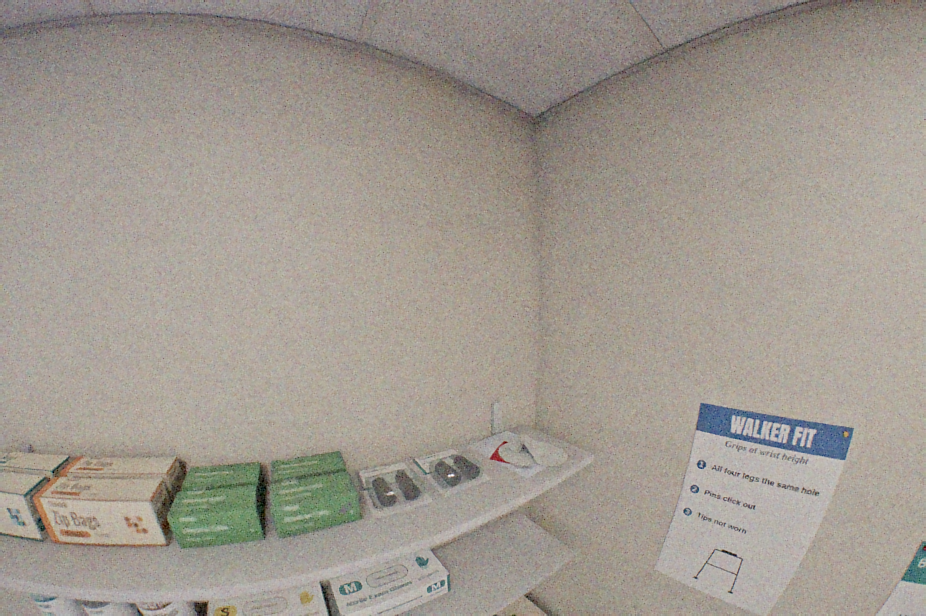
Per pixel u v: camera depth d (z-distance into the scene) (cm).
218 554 20.1
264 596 29.9
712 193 40.0
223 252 35.2
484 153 65.2
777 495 27.9
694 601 33.9
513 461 52.5
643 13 32.0
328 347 46.3
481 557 55.3
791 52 21.1
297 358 43.1
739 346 37.4
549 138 71.7
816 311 26.6
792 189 28.1
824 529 19.3
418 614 38.0
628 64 46.6
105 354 22.7
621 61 46.2
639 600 44.1
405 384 55.2
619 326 57.6
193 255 32.2
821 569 16.9
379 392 52.0
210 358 34.3
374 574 42.4
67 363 17.7
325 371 46.0
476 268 64.7
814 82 20.0
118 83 17.7
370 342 50.9
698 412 42.7
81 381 19.3
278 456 40.2
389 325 53.1
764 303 33.9
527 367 75.2
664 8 29.5
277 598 30.6
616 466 56.0
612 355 58.9
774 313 32.4
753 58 27.3
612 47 42.6
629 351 55.5
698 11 27.3
